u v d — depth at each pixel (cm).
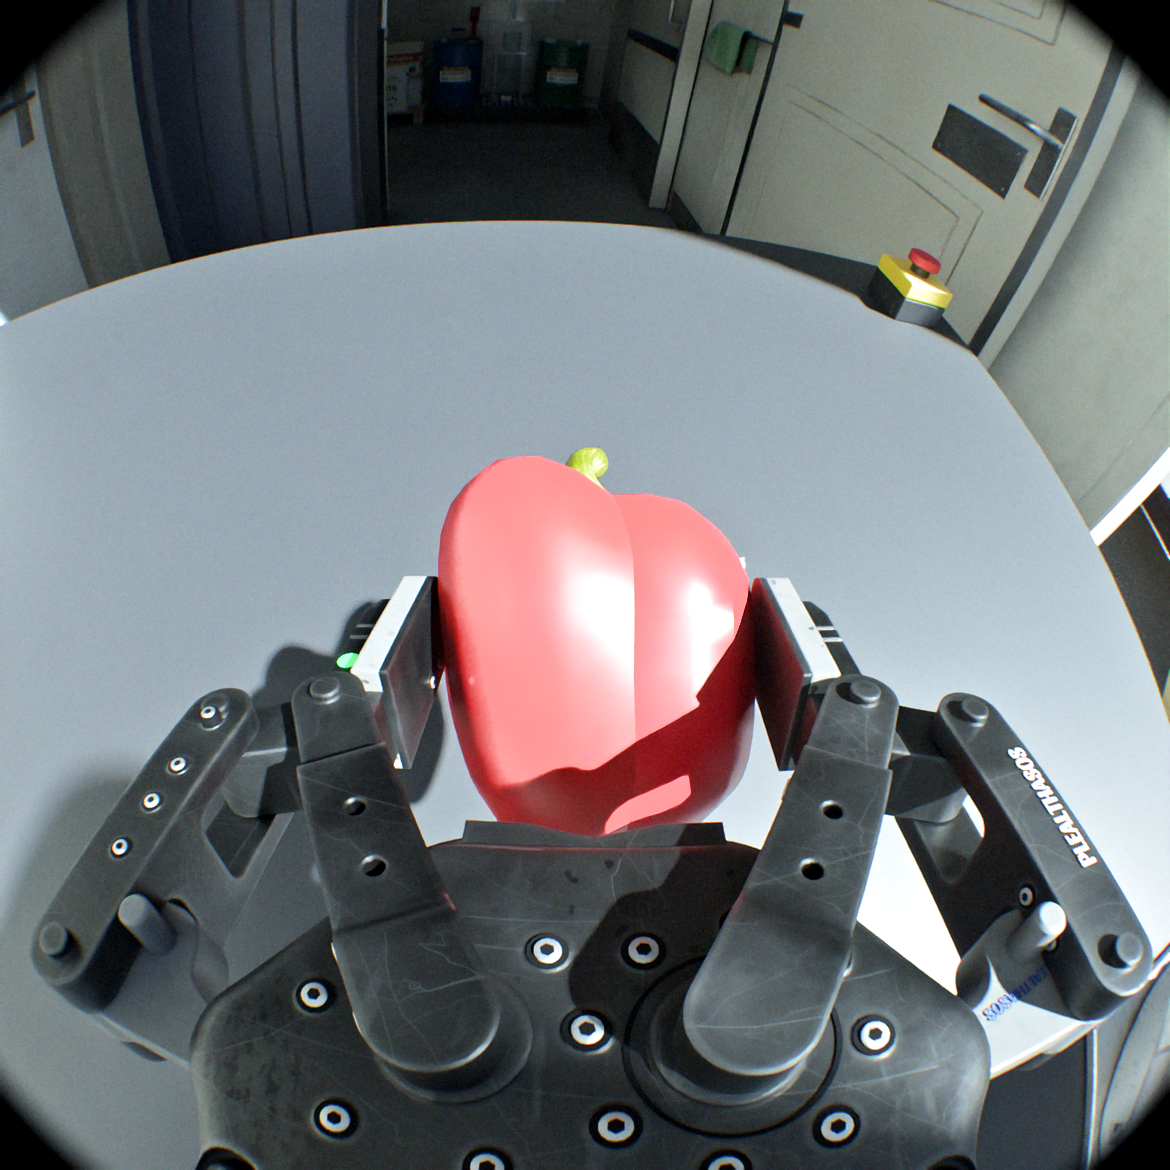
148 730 25.6
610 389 42.3
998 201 57.7
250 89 89.8
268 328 43.0
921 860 8.1
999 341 69.3
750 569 35.4
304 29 79.0
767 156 115.1
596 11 256.0
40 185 51.9
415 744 10.8
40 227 57.4
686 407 42.3
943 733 7.9
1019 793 6.4
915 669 33.3
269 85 90.8
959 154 60.9
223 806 8.8
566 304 47.8
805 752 6.9
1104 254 52.1
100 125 69.5
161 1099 15.4
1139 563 156.3
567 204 216.3
